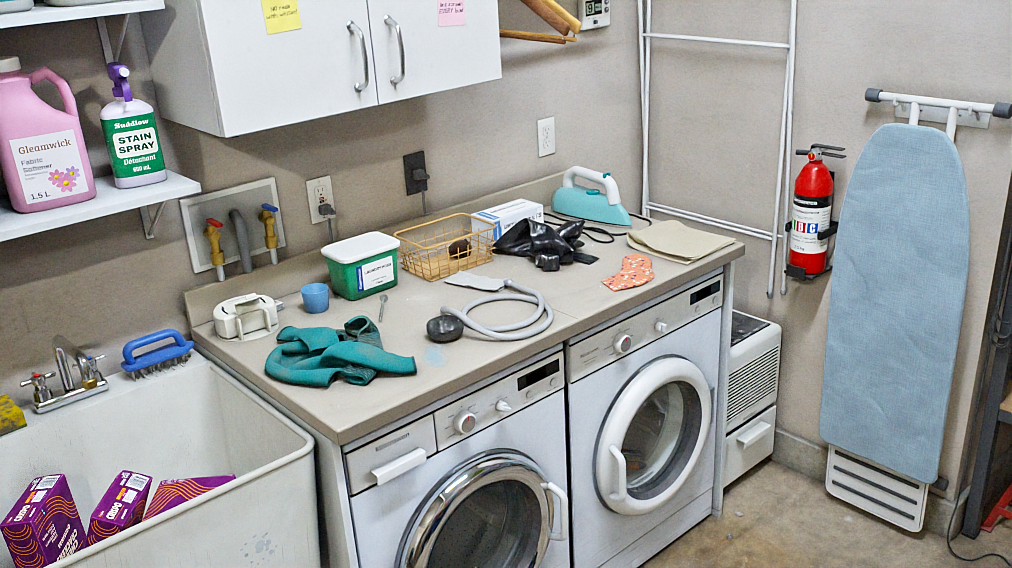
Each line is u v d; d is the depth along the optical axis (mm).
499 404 1970
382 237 2247
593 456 2294
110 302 1999
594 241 2478
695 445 2522
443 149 2508
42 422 1835
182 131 2004
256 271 2171
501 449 2049
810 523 2731
